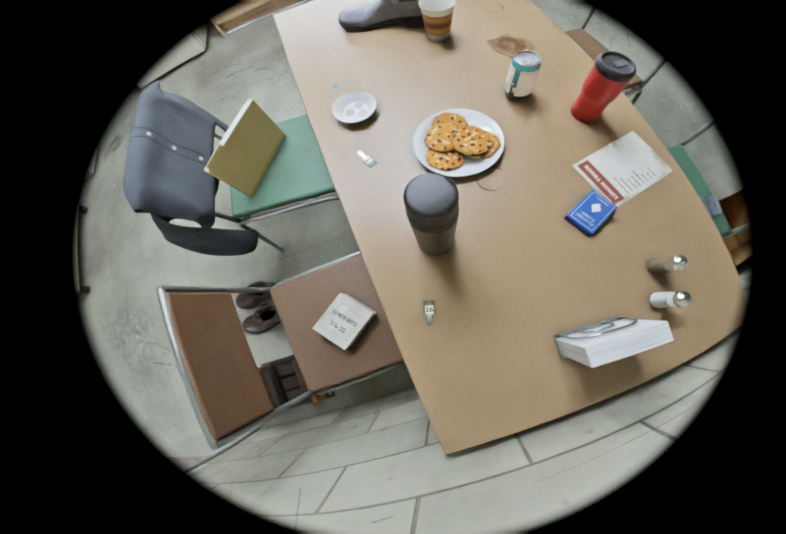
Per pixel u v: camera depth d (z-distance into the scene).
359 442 0.783
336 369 0.854
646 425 0.408
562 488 0.345
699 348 0.507
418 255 0.607
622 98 0.640
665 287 0.542
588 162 0.613
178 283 1.462
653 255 0.558
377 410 1.059
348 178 0.662
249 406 0.630
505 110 0.661
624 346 0.414
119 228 1.592
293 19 0.816
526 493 0.364
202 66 1.828
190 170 0.843
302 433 1.019
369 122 0.690
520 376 0.537
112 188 1.676
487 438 0.518
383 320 0.871
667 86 1.430
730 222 1.219
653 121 1.391
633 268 0.557
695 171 0.868
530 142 0.637
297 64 0.761
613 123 0.628
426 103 0.686
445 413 0.536
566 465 0.398
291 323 0.897
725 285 0.525
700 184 0.857
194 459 1.248
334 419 1.100
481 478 0.444
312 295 0.910
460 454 0.552
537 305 0.562
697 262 0.544
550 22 0.714
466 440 0.521
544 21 0.717
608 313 0.544
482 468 0.475
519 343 0.551
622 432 0.422
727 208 1.209
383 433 0.803
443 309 0.579
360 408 1.159
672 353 0.513
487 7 0.747
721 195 1.268
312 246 1.425
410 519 0.379
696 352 0.506
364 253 0.620
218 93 1.732
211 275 1.450
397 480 0.518
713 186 1.283
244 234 1.046
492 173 0.630
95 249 1.588
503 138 0.623
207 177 0.901
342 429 0.945
